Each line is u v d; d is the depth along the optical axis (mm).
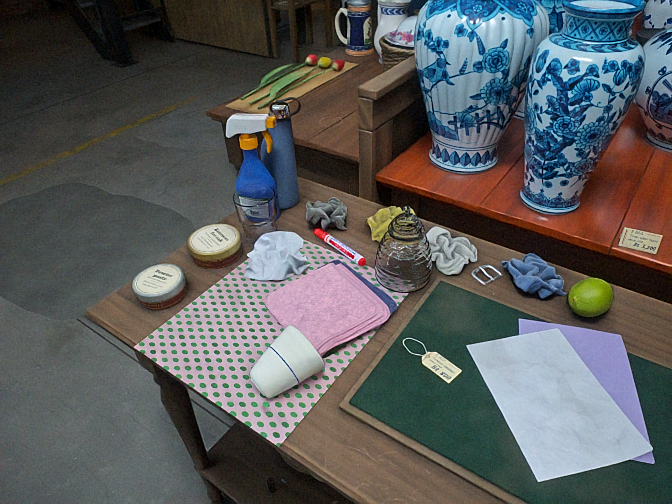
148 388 1597
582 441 604
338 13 1748
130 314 819
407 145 1234
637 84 794
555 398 652
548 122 846
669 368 685
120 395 1579
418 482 584
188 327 790
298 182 1135
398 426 630
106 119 3317
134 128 3187
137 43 4720
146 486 1345
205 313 813
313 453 617
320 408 667
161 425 1490
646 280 925
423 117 1256
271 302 797
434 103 1017
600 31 760
